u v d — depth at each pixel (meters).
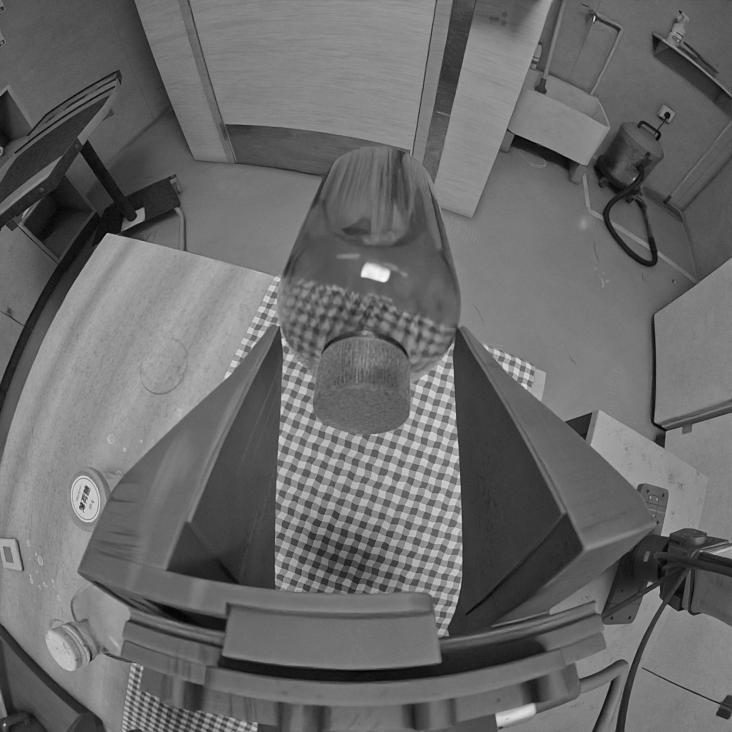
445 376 0.300
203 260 0.336
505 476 0.071
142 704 0.170
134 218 1.158
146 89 1.362
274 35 0.705
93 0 0.504
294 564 0.245
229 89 0.962
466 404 0.097
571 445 0.061
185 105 1.059
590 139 1.156
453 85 0.766
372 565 0.247
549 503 0.053
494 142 0.914
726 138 0.800
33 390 0.280
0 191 0.467
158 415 0.281
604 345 1.138
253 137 1.212
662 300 1.239
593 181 1.492
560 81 1.196
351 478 0.270
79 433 0.269
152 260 0.337
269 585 0.085
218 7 0.579
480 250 1.249
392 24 0.612
